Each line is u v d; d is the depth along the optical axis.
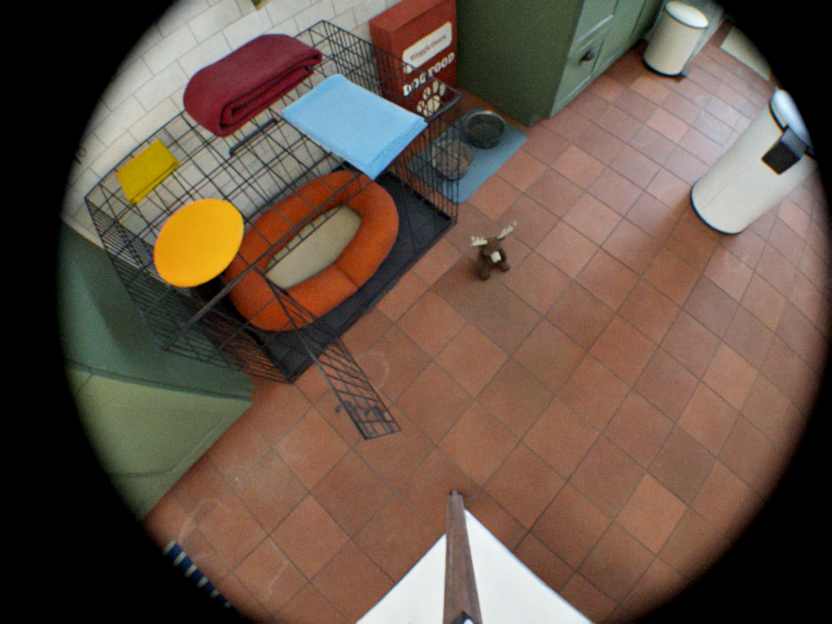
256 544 1.011
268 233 1.264
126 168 0.789
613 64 1.865
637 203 1.489
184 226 0.693
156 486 0.902
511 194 1.512
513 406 1.178
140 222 1.006
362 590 0.964
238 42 0.899
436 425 1.158
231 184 1.206
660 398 1.174
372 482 1.091
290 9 0.946
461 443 1.136
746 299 1.309
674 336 1.259
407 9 1.171
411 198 1.496
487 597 0.781
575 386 1.199
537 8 1.166
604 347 1.250
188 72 0.845
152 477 0.859
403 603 0.778
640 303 1.312
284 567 0.985
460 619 0.304
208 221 0.696
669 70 1.784
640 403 1.170
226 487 1.078
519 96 1.550
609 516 1.036
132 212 0.963
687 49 1.647
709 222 1.423
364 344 1.268
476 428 1.153
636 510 1.038
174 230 0.690
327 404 1.188
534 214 1.471
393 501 1.069
